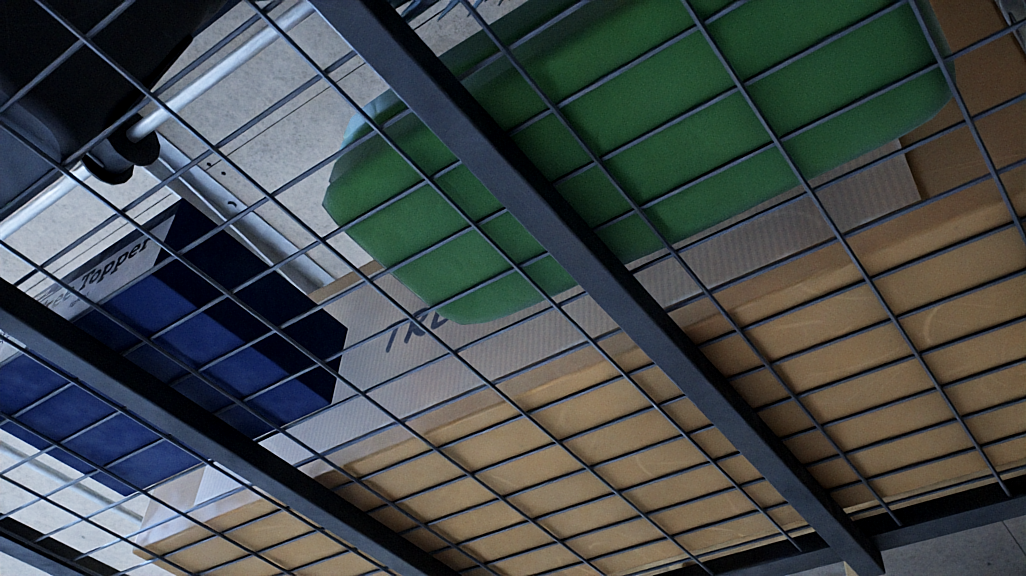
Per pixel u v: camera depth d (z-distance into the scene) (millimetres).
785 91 573
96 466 922
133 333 766
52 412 870
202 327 768
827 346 743
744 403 774
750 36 547
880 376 766
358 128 686
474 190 645
